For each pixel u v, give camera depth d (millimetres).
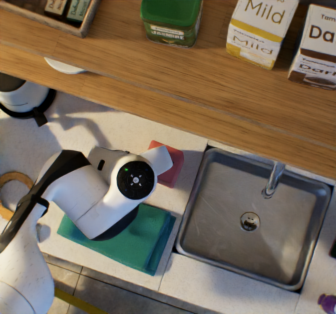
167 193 1865
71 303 2595
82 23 1151
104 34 1199
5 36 1204
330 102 1172
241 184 2005
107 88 1474
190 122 1460
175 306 2714
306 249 1885
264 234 1986
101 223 1394
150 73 1188
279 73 1181
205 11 1198
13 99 1772
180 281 1836
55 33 1202
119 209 1385
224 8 1198
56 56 1197
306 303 1819
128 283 2731
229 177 2008
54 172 1375
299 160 1443
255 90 1179
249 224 1990
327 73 1083
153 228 1832
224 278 1833
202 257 1841
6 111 1885
